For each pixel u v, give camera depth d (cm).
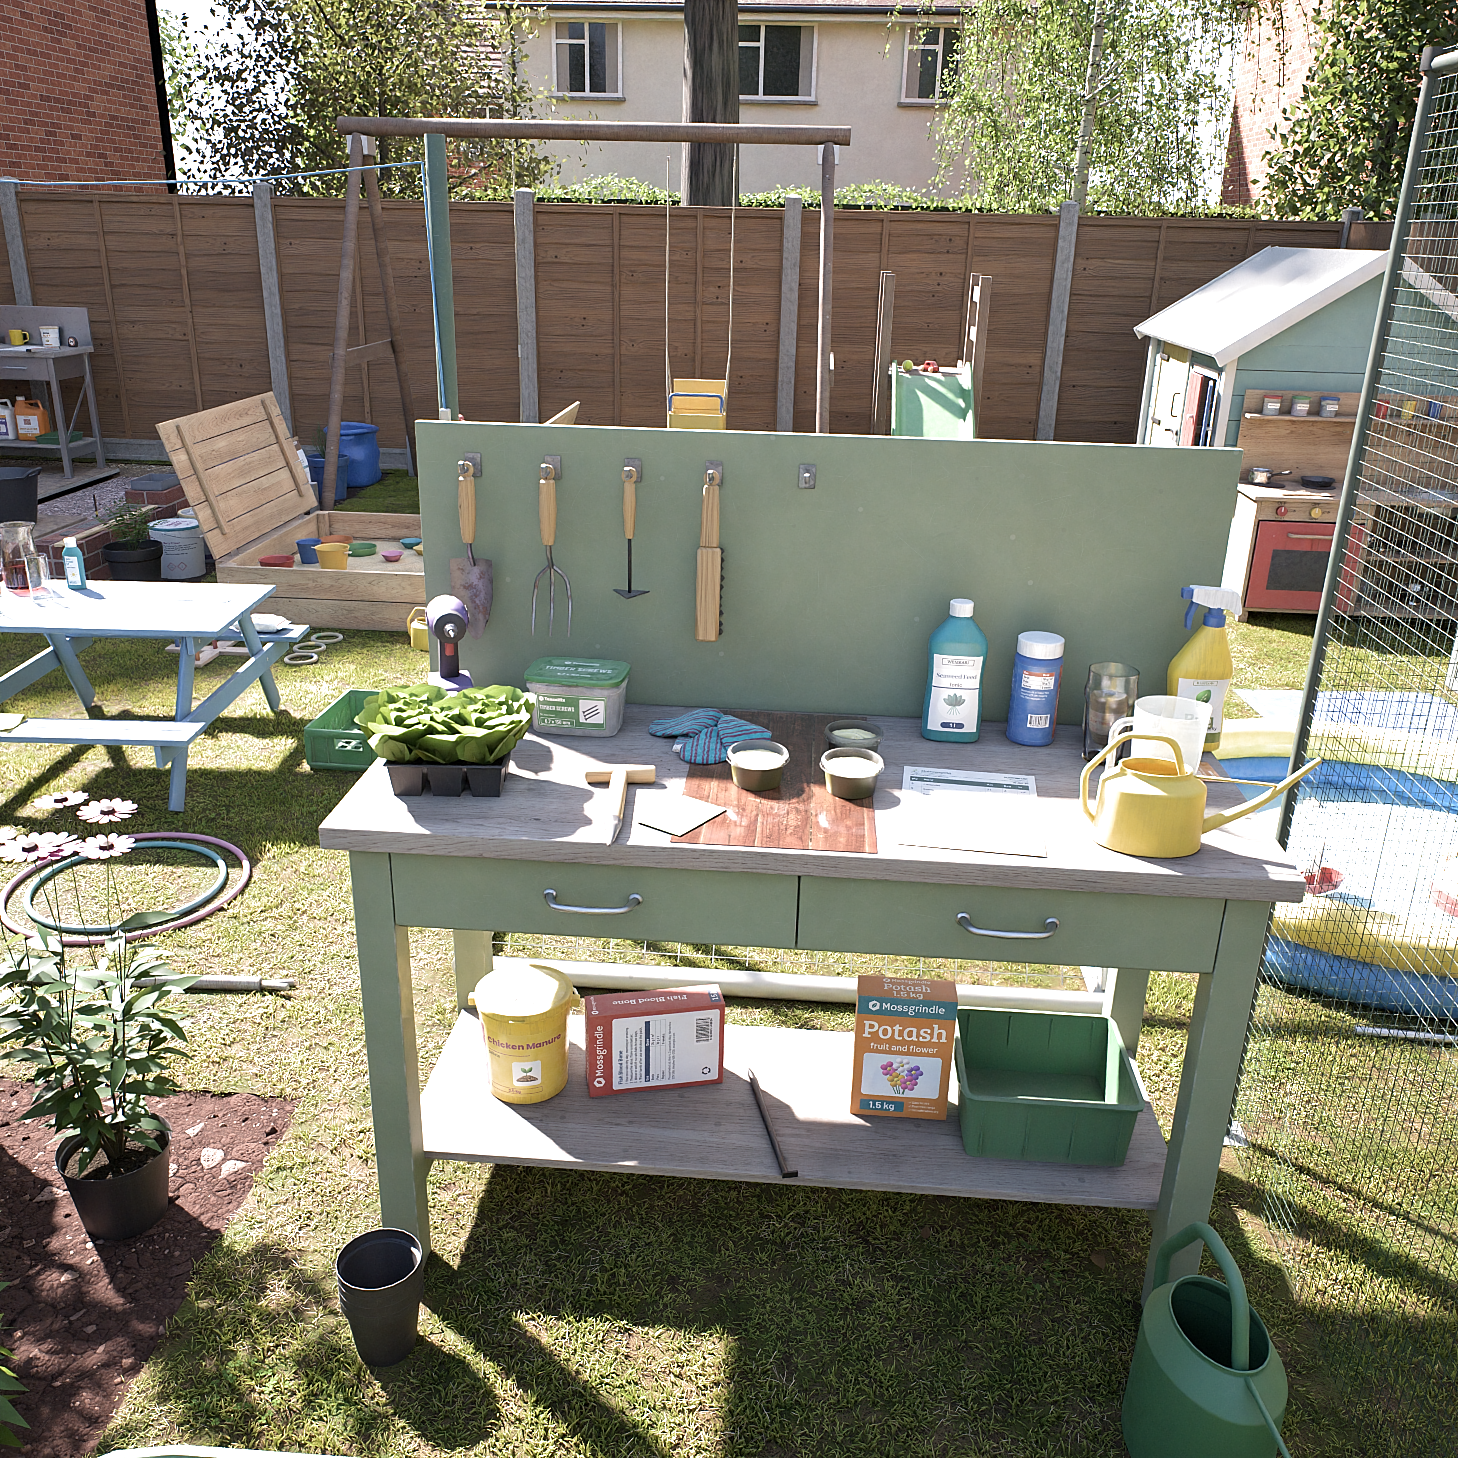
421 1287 203.3
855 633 232.6
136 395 934.4
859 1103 231.4
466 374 911.1
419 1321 212.6
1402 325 604.5
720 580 226.7
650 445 223.3
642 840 187.5
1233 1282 178.1
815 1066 245.2
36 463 931.5
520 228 869.6
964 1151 223.5
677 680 238.3
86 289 910.2
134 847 367.7
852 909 190.7
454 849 188.8
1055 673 221.0
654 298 883.1
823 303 727.3
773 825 192.8
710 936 194.1
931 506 223.4
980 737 228.9
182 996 299.6
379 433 930.9
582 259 877.6
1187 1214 205.6
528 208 864.7
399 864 193.8
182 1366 202.7
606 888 192.5
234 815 388.3
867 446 220.6
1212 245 845.1
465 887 194.3
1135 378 878.1
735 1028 256.3
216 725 456.9
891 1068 228.2
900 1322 213.9
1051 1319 216.2
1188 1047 200.2
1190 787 183.7
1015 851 186.4
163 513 670.8
